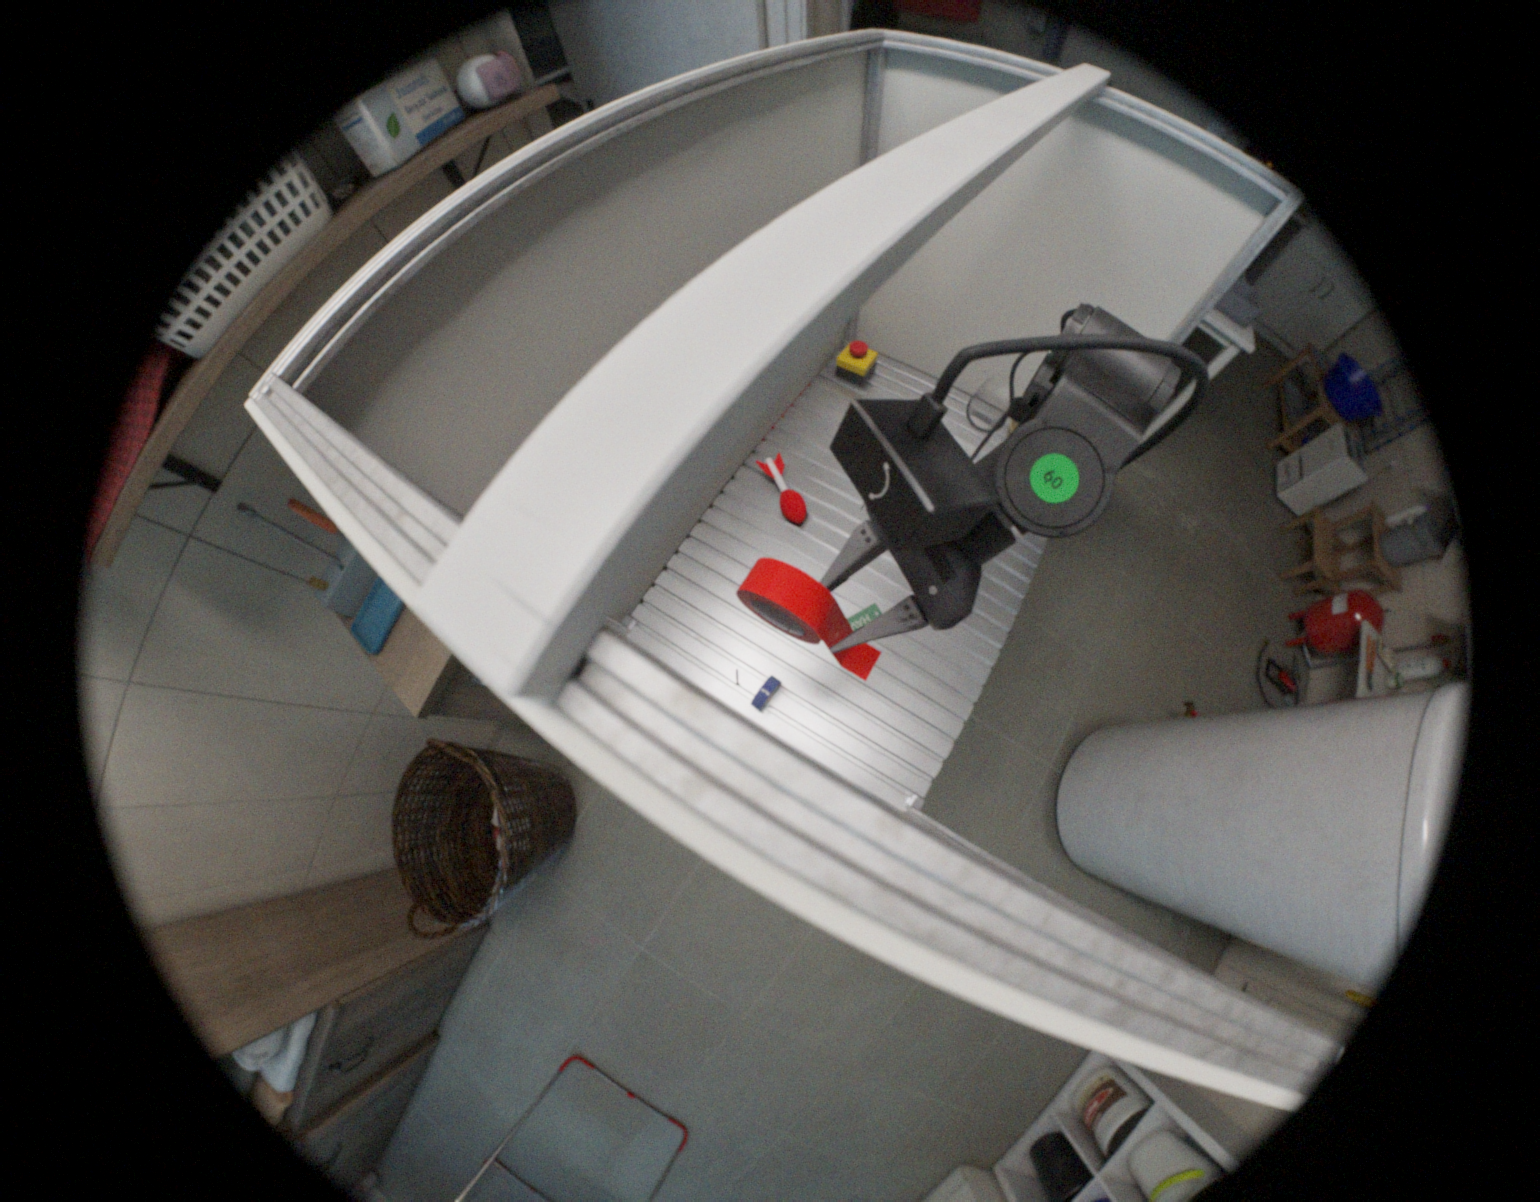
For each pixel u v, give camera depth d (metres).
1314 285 1.240
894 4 0.853
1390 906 0.237
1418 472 0.824
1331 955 0.319
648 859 1.356
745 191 0.348
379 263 0.143
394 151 0.232
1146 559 1.480
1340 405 1.095
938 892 0.073
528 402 0.327
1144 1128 0.674
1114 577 1.471
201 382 0.202
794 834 0.074
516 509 0.073
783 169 0.359
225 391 0.312
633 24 0.606
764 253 0.086
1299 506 1.421
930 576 0.278
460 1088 1.134
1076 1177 0.717
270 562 0.505
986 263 0.526
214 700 0.470
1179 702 1.346
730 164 0.304
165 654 0.360
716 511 0.780
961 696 0.696
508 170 0.161
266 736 0.604
